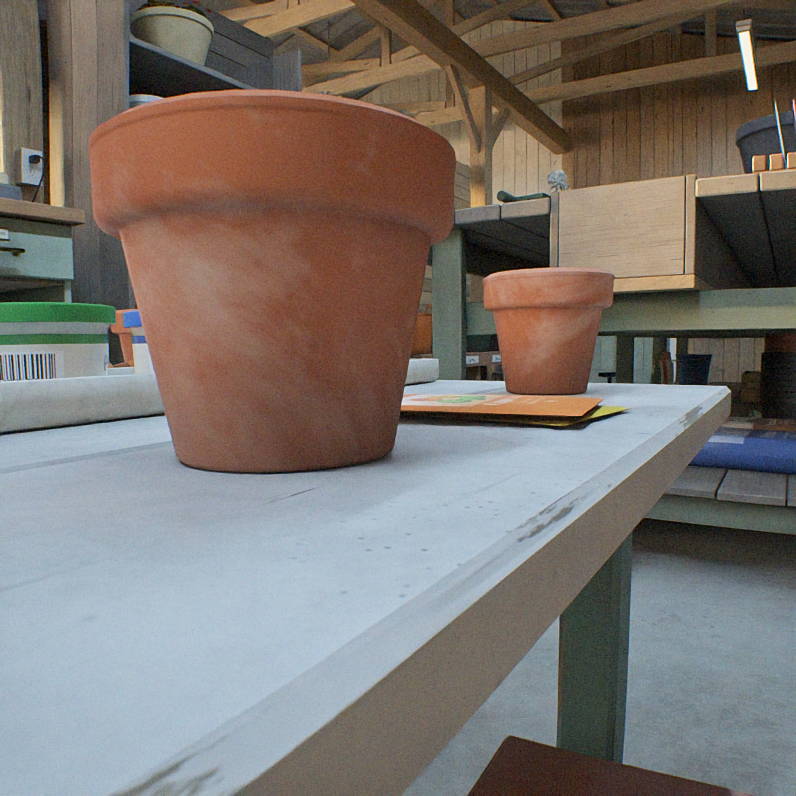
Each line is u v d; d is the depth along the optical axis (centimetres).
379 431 18.7
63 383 27.7
